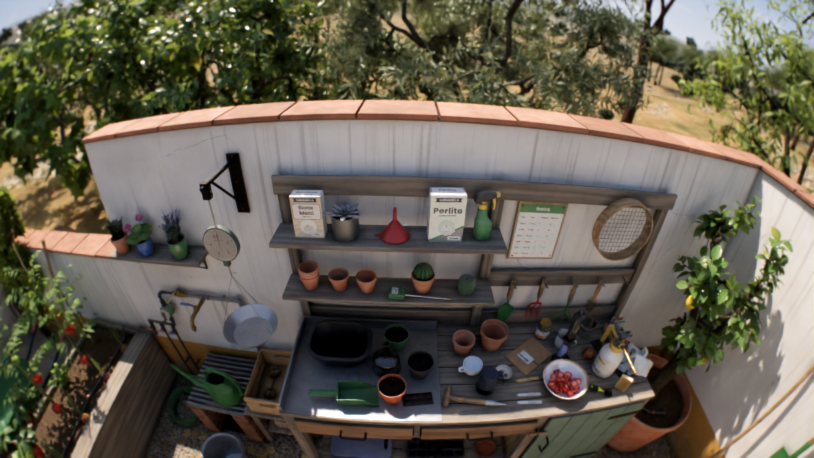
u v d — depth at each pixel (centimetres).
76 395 137.9
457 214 126.5
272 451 183.2
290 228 137.3
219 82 238.1
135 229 133.8
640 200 133.4
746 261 139.6
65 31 201.3
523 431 137.9
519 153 130.6
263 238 152.0
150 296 176.3
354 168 134.1
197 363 205.1
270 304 175.4
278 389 179.9
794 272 102.1
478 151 130.4
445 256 157.6
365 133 126.4
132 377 165.4
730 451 118.7
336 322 162.0
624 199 131.2
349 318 171.4
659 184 136.5
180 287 170.7
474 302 145.2
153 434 172.6
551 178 136.3
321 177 128.3
